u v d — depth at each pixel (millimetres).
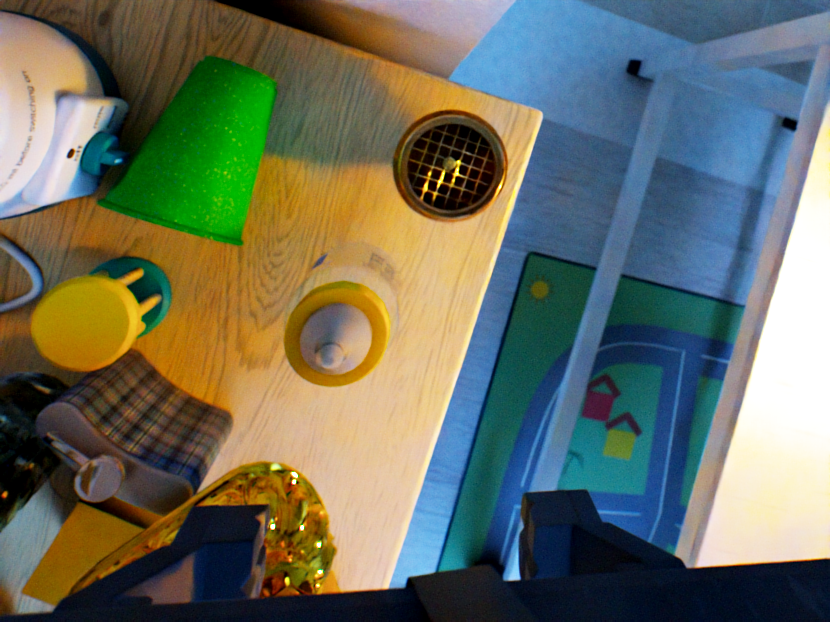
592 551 149
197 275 499
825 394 723
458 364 538
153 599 127
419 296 532
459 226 539
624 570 136
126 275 457
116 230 489
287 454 510
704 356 1506
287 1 668
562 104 1452
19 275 475
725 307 1519
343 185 521
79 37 472
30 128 381
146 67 494
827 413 723
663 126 1278
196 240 499
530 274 1428
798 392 716
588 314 1245
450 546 1385
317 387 515
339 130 522
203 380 499
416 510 1378
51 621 102
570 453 1440
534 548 152
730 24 1539
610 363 1461
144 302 459
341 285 410
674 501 1486
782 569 127
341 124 522
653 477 1477
